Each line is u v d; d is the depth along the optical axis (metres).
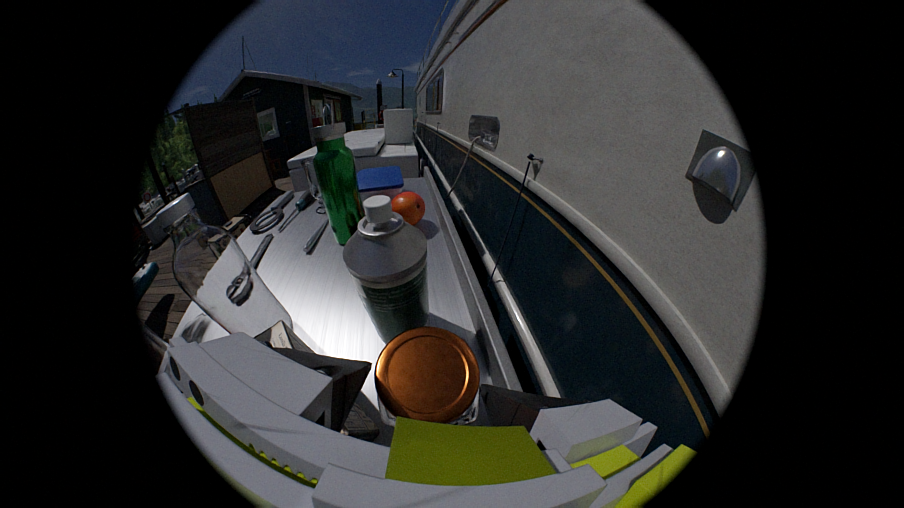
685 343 0.172
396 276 0.122
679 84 0.114
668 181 0.211
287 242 0.329
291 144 4.392
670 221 0.222
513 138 0.737
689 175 0.164
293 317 0.207
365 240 0.119
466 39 0.935
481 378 0.177
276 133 4.005
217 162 1.408
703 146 0.121
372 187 0.377
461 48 1.062
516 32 0.476
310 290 0.246
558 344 0.587
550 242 0.619
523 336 0.778
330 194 0.263
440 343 0.109
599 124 0.336
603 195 0.382
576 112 0.392
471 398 0.084
